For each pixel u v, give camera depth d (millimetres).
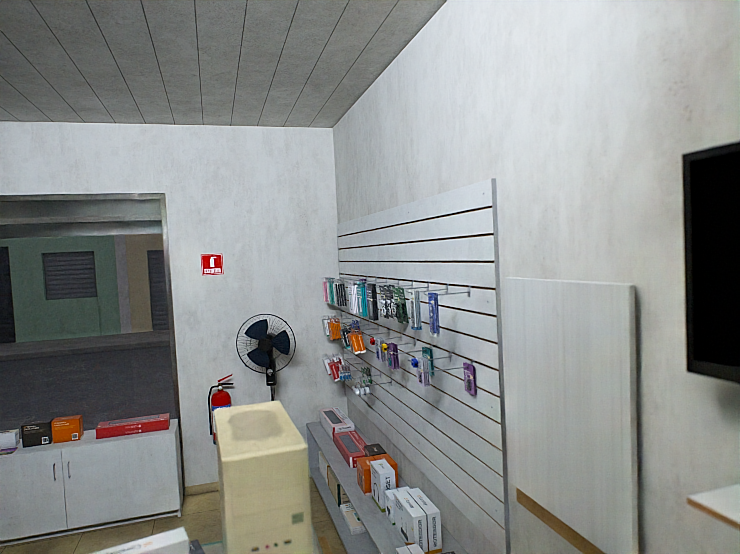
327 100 3420
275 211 4057
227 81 2960
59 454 3363
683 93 1112
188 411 3917
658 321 1211
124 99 3187
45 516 3351
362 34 2418
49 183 3606
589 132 1390
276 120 3852
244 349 4021
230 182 3953
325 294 3953
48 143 3597
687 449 1157
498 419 1907
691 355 1032
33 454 3320
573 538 1517
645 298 1244
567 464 1485
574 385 1441
